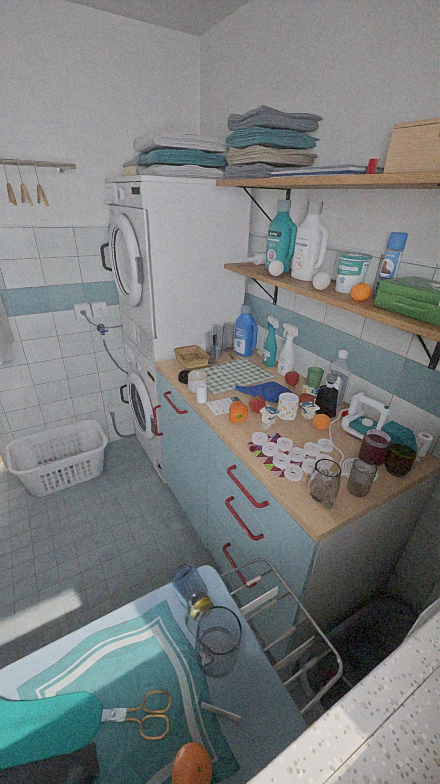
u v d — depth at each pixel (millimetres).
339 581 1150
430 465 1134
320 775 258
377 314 982
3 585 1657
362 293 1065
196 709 608
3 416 2144
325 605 1195
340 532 951
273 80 1420
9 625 1507
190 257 1623
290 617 1119
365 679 311
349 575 1176
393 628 1427
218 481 1388
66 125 1666
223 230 1644
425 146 785
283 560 1071
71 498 2139
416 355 1155
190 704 614
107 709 600
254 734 582
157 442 2135
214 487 1442
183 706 611
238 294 1856
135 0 1457
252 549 1254
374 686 306
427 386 1147
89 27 1551
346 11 1097
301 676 1171
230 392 1518
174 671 654
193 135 1477
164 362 1769
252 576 1312
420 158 800
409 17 951
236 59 1579
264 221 1672
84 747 561
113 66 1654
